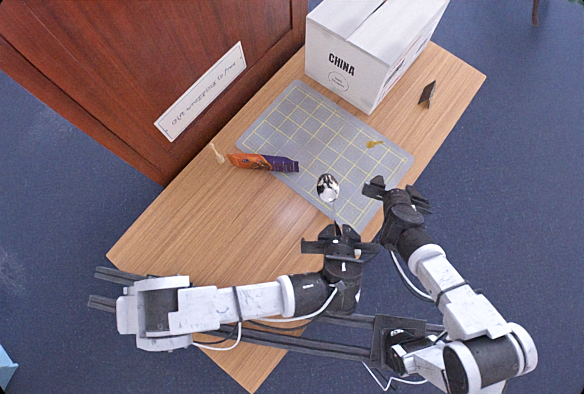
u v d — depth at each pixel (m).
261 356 0.729
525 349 0.300
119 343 1.563
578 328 1.511
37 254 1.705
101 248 1.710
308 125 0.895
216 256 0.799
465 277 1.623
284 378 1.507
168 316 0.366
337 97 0.923
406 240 0.473
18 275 1.669
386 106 0.911
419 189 1.768
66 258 1.696
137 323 0.388
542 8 2.181
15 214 1.779
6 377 1.439
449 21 2.120
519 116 1.892
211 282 0.780
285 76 0.948
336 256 0.459
